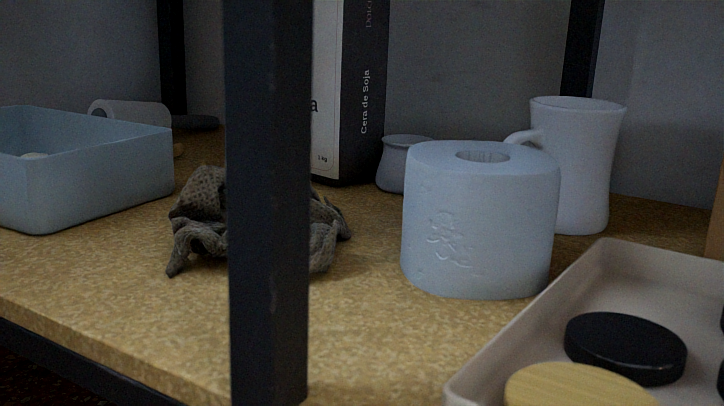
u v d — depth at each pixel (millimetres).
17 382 785
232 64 297
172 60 1083
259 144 299
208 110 1140
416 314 462
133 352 399
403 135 777
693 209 732
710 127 740
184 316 446
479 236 472
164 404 390
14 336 465
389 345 419
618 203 743
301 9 294
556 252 588
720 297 501
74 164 586
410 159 503
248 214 313
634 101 775
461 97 888
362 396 365
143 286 488
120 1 1060
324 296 484
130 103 893
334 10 700
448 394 317
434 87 906
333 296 484
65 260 528
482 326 449
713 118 736
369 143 774
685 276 514
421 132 932
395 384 377
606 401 336
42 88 977
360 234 613
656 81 758
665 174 776
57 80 994
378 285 506
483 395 363
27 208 564
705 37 722
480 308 475
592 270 531
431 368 395
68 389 775
